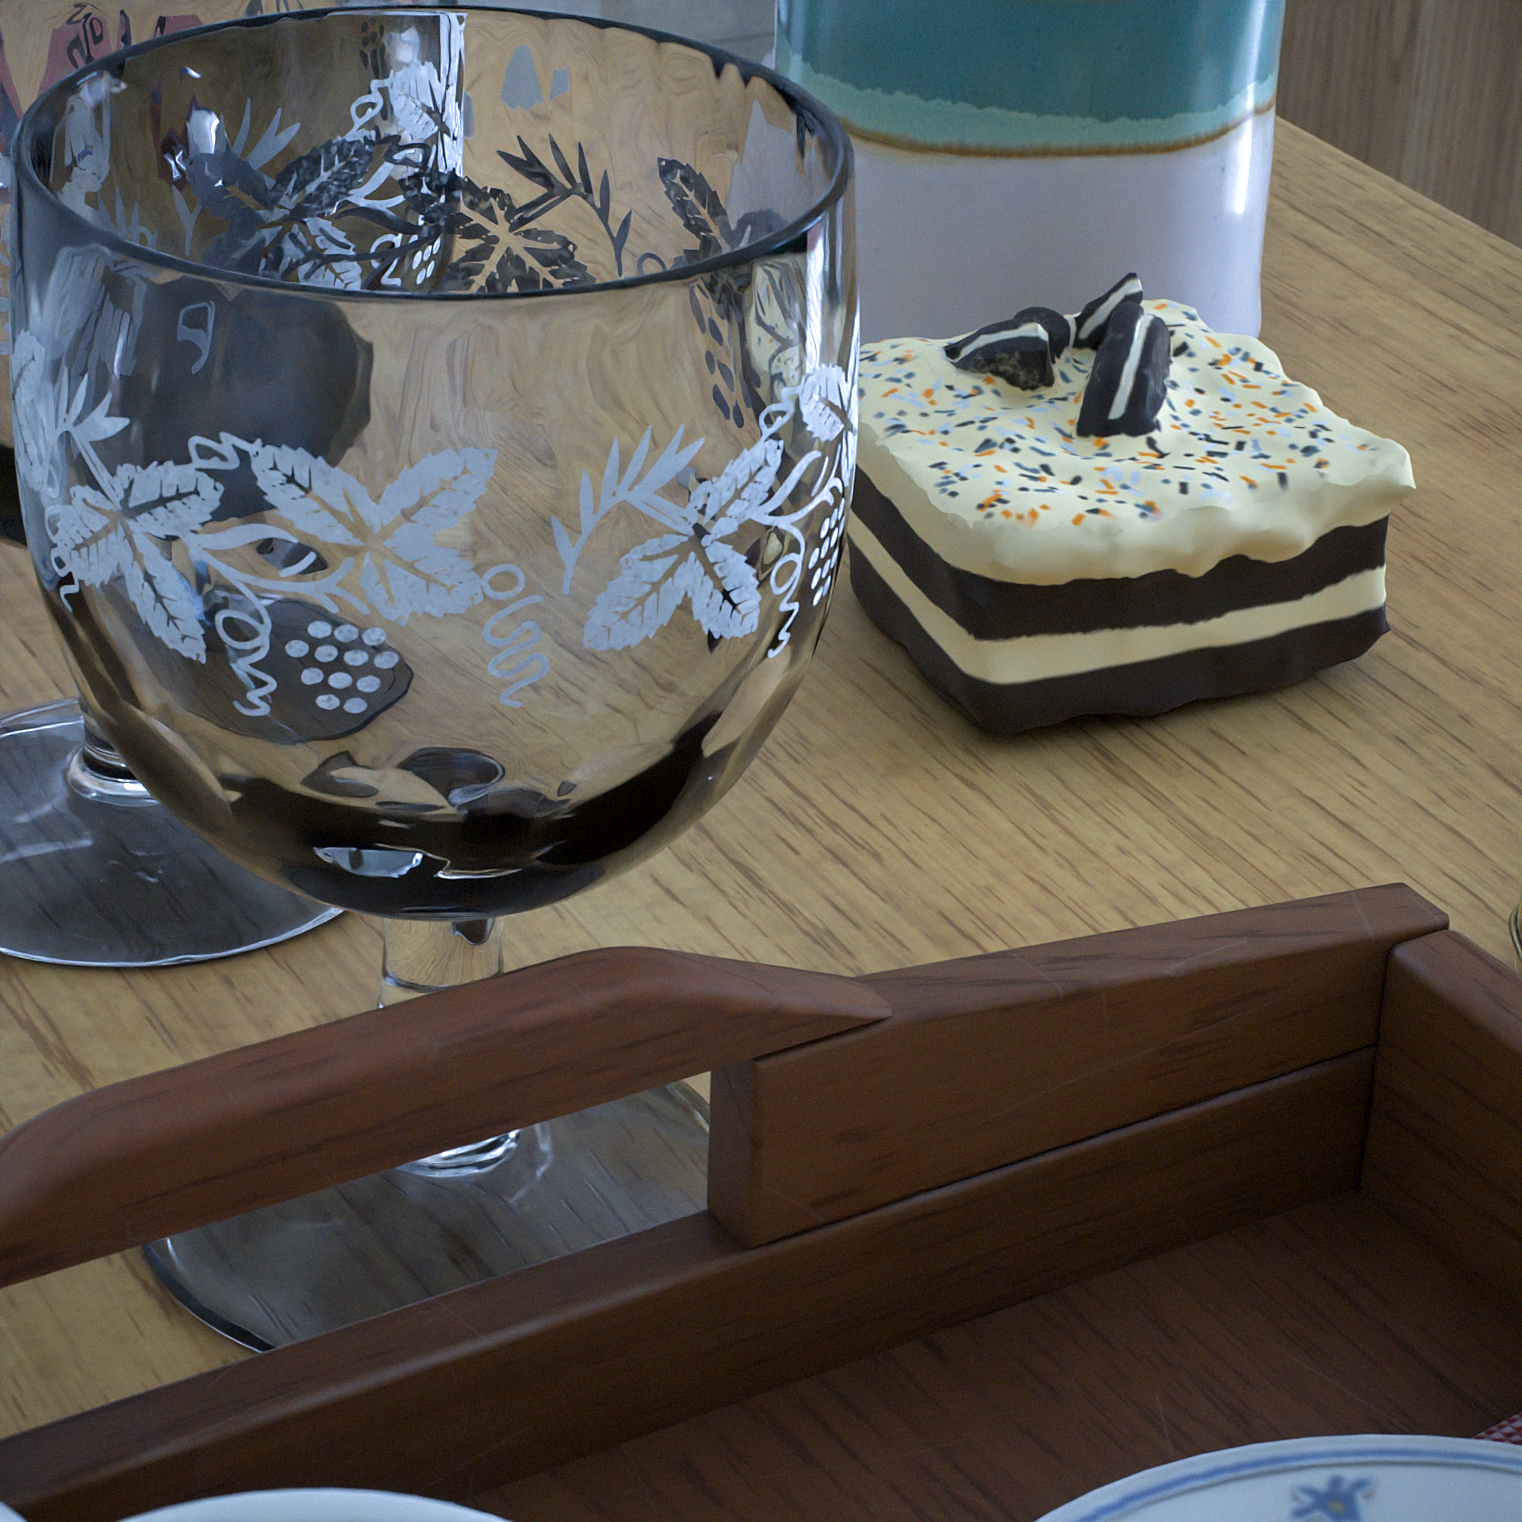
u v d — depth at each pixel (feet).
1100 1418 1.479
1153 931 1.525
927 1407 1.482
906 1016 1.438
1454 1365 1.514
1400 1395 1.497
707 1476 1.443
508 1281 1.430
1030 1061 1.480
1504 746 2.025
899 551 2.021
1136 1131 1.530
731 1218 1.456
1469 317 2.531
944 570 1.962
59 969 1.789
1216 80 2.305
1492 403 2.411
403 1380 1.386
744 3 7.456
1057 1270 1.542
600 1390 1.440
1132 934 1.520
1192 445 2.026
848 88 2.316
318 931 1.825
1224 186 2.348
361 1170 1.332
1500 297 2.563
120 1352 1.546
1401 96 6.977
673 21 7.398
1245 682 2.042
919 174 2.307
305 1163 1.318
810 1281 1.472
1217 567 1.995
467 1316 1.411
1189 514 1.964
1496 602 2.171
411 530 1.315
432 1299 1.420
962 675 1.981
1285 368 2.449
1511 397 2.420
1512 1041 1.498
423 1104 1.333
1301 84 7.234
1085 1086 1.502
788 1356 1.484
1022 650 1.972
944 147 2.294
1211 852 1.919
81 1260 1.287
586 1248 1.450
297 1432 1.371
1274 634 2.035
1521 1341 1.528
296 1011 1.765
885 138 2.310
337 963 1.801
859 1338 1.500
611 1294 1.426
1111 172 2.298
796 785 1.963
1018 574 1.936
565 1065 1.359
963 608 1.959
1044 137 2.280
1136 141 2.293
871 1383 1.493
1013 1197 1.509
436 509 1.312
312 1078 1.308
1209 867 1.906
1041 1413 1.480
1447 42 6.832
